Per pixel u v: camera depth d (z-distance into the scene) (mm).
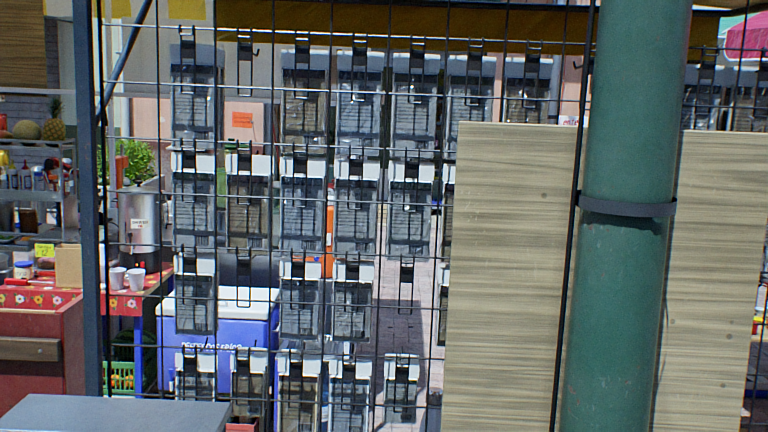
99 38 1336
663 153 1106
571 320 1211
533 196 1258
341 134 1395
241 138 8993
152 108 8950
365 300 1453
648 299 1146
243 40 2236
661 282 1160
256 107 8922
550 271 1281
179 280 1453
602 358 1163
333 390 1496
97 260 1393
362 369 1498
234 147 4097
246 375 1500
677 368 1307
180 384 1501
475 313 1297
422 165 1410
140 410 969
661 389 1315
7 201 4474
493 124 1238
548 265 1279
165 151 9041
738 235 1263
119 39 8716
